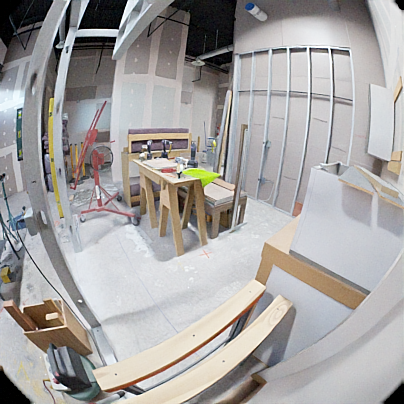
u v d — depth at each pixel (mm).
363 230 374
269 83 2676
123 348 795
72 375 287
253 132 3324
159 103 3976
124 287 1333
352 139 1822
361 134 1682
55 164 1201
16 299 643
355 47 1190
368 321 237
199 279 1567
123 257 1697
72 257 1487
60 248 647
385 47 553
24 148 405
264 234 2373
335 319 441
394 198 274
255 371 723
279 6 1776
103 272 1433
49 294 942
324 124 2206
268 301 715
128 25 896
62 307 616
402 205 225
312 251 530
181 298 1335
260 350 794
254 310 794
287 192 3011
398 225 268
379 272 317
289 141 2781
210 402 513
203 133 8941
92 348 698
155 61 3418
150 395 213
